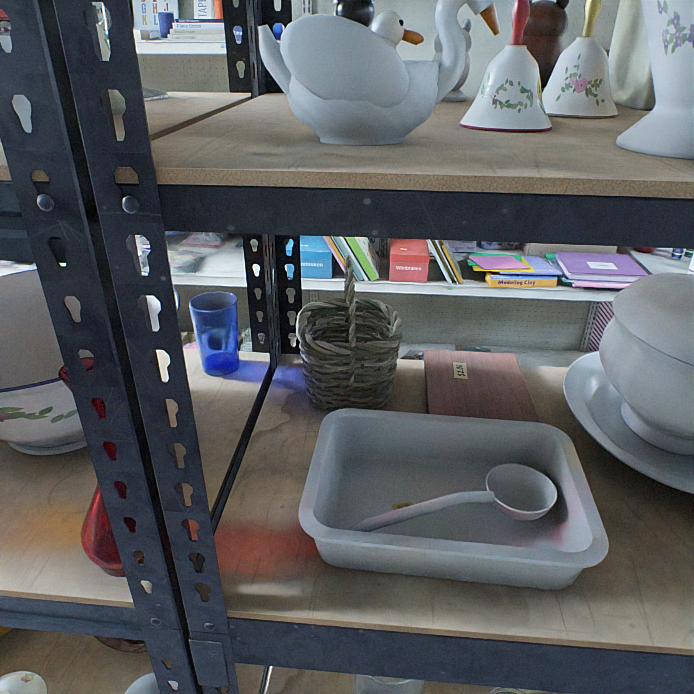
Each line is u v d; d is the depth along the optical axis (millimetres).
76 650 942
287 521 574
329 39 310
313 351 693
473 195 289
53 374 771
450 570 498
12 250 329
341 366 695
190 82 2072
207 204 305
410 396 775
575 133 410
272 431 705
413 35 500
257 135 393
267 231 309
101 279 335
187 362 853
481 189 288
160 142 366
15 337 752
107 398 376
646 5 320
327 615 481
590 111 487
